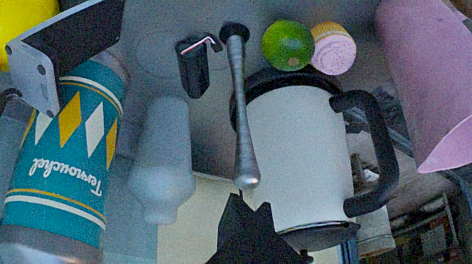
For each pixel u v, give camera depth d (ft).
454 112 0.646
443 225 10.397
